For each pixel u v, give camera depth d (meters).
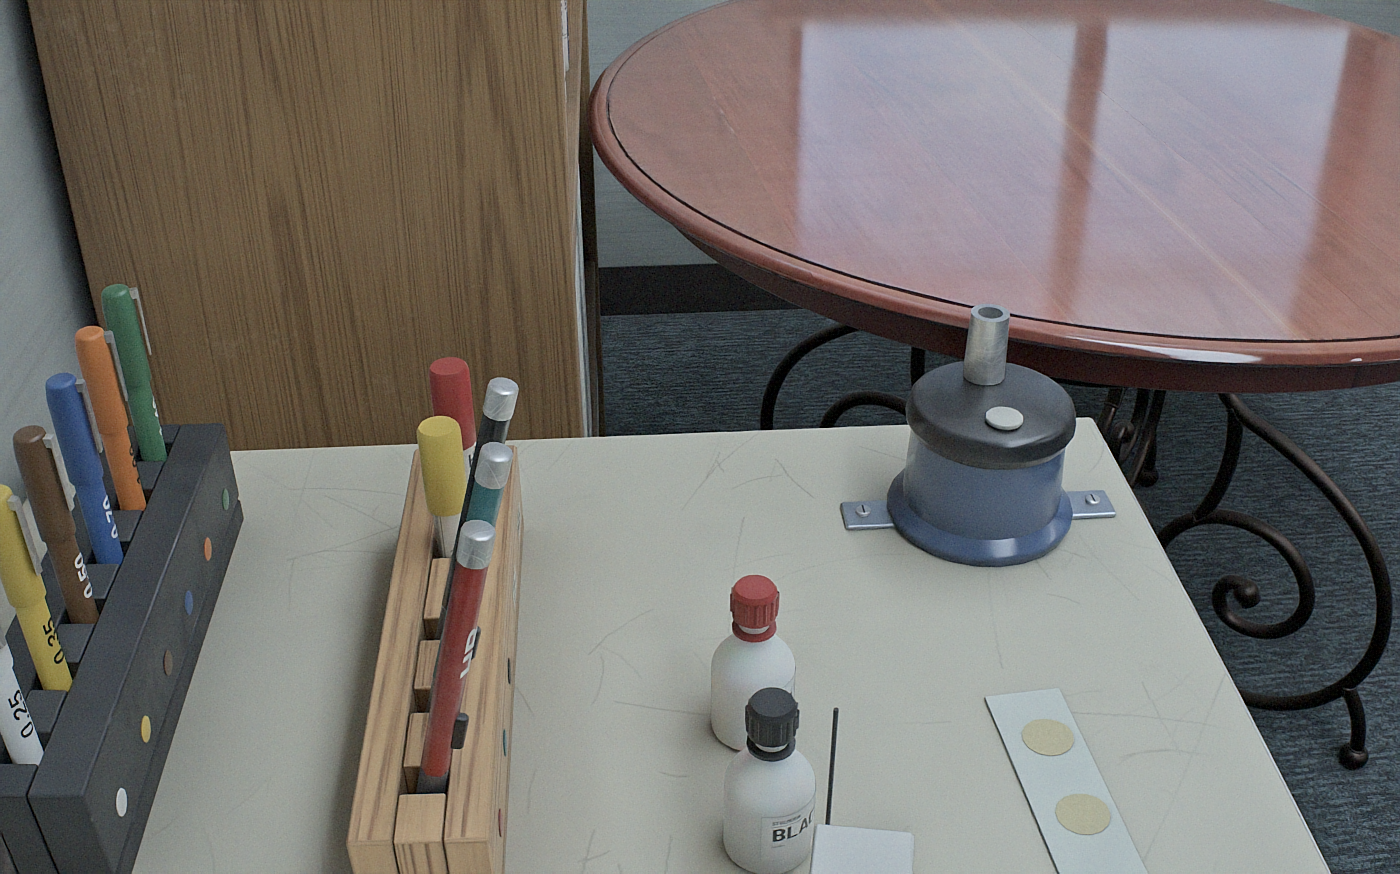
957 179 1.302
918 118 1.438
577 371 0.898
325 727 0.595
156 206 0.818
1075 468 0.759
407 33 0.775
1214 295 1.105
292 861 0.533
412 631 0.573
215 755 0.580
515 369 0.894
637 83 1.531
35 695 0.523
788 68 1.573
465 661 0.473
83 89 0.776
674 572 0.686
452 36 0.778
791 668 0.572
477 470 0.477
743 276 1.276
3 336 0.747
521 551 0.691
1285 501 2.166
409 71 0.786
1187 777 0.567
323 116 0.797
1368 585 1.985
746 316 2.686
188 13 0.758
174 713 0.590
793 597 0.669
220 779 0.568
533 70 0.791
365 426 0.909
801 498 0.737
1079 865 0.527
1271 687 1.810
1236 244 1.187
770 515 0.725
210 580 0.658
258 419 0.900
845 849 0.441
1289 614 1.935
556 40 0.783
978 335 0.686
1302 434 2.329
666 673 0.625
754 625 0.555
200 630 0.635
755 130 1.408
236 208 0.823
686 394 2.447
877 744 0.587
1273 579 2.002
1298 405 2.408
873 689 0.615
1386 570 1.544
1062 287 1.116
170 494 0.638
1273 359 1.028
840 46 1.643
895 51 1.628
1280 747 1.716
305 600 0.668
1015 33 1.695
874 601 0.666
